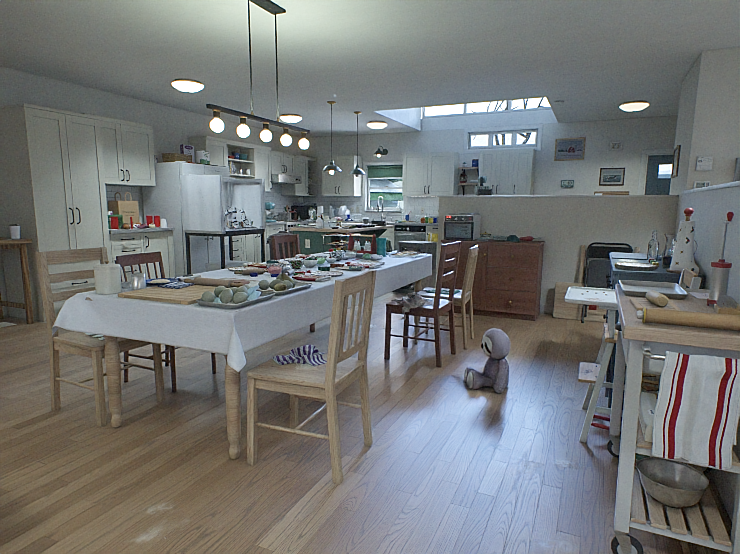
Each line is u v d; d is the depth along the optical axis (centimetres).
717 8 352.7
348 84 571.7
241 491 215.3
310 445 256.1
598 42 422.6
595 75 528.6
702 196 305.3
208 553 177.8
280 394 323.9
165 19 377.7
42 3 353.1
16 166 500.3
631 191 797.0
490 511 202.8
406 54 456.5
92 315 257.9
